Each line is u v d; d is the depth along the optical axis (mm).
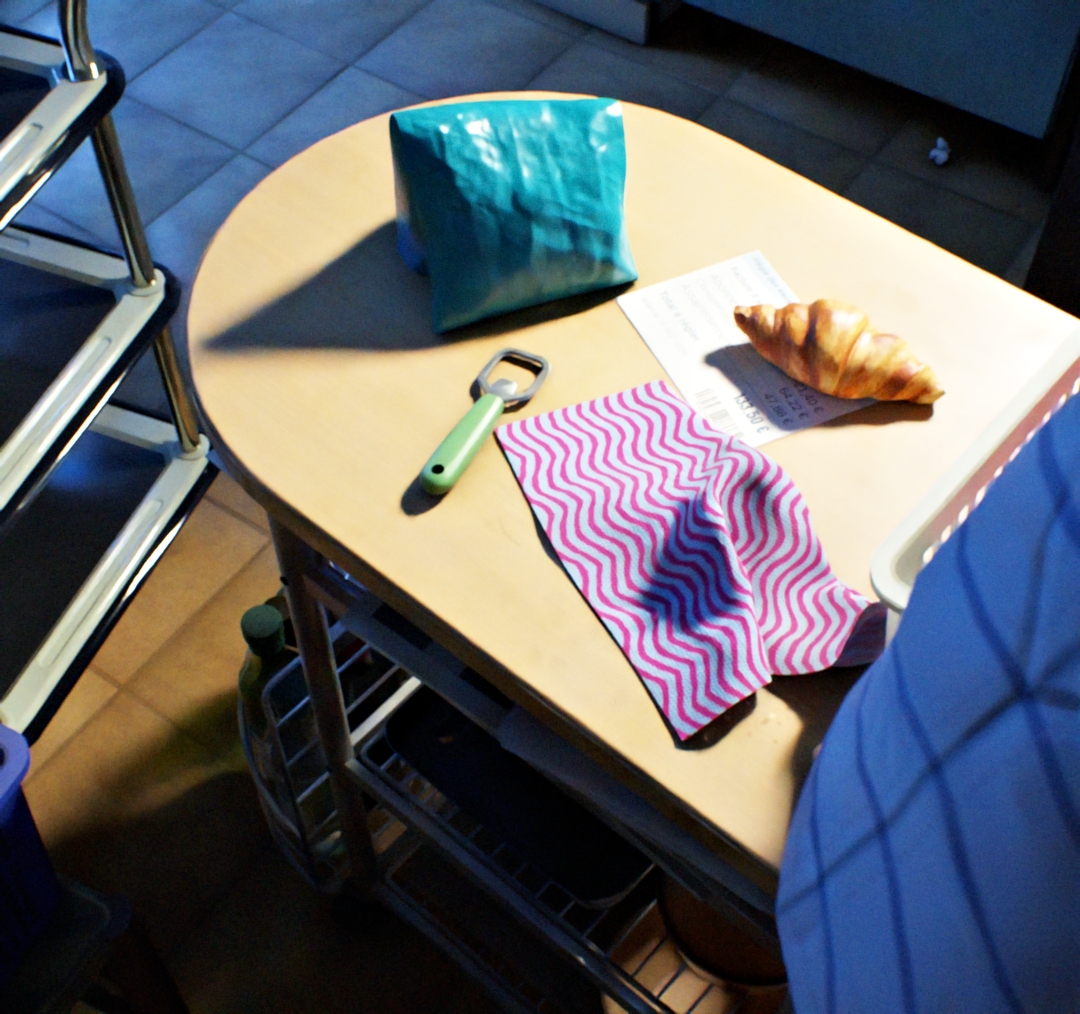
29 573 1660
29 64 1351
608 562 868
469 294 967
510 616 851
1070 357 786
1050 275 1612
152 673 1737
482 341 981
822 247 1027
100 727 1695
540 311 996
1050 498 198
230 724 1694
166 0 2532
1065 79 2040
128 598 1640
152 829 1619
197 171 2267
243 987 1513
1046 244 1590
